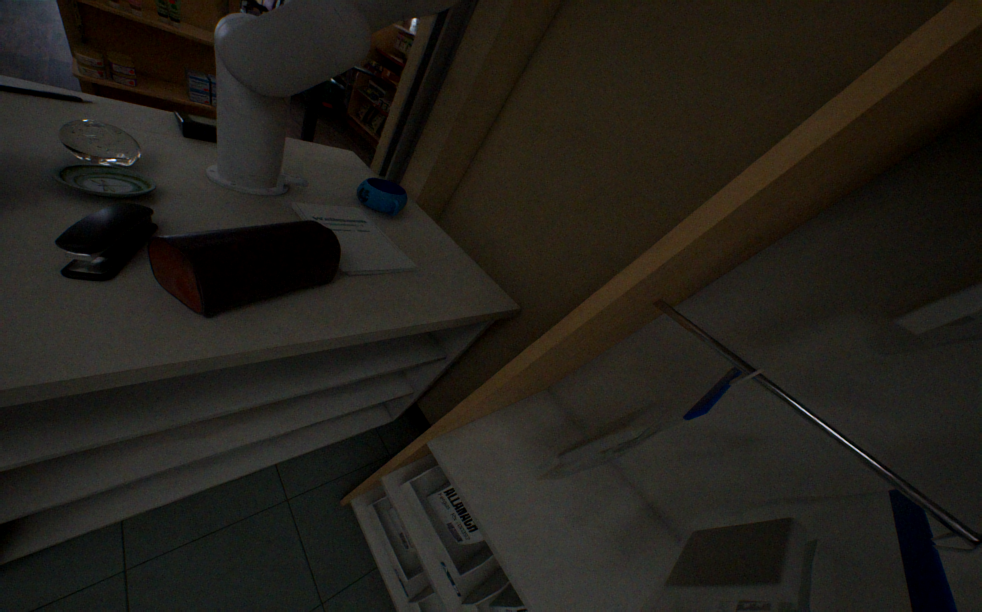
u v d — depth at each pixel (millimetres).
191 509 843
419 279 615
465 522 648
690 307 541
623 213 609
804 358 452
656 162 558
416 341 856
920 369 382
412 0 477
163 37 1662
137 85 1595
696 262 319
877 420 412
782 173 207
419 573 782
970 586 379
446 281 647
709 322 525
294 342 402
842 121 186
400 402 1084
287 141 873
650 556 555
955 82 211
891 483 293
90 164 473
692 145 519
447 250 752
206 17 1672
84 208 433
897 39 370
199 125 672
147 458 641
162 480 786
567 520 547
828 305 428
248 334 385
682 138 527
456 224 944
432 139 806
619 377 645
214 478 827
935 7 350
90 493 577
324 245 436
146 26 1607
